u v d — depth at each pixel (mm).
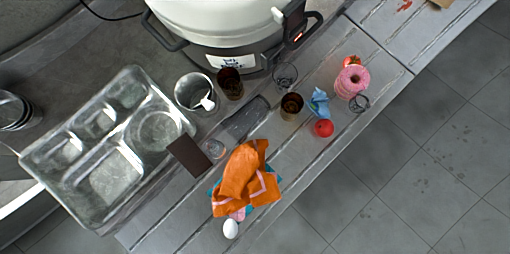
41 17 847
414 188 1703
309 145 914
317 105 872
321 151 909
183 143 815
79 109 855
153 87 857
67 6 867
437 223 1671
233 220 856
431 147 1736
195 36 629
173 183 908
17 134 891
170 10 589
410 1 976
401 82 936
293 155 910
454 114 1762
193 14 580
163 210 896
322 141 914
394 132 1756
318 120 882
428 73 1805
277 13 582
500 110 1759
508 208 1678
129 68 869
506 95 1771
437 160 1724
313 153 909
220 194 866
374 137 1755
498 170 1708
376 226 1677
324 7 927
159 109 870
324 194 1712
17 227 1652
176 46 681
